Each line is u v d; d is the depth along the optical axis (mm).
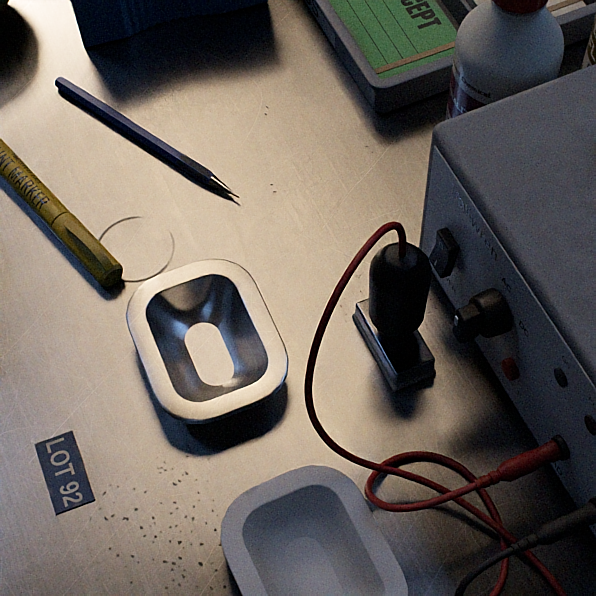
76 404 593
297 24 729
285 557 545
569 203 511
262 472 571
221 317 612
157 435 583
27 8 742
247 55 716
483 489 560
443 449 575
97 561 549
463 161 526
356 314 608
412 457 570
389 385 595
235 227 649
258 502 540
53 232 639
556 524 505
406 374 583
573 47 714
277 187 663
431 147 548
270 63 712
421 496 563
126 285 630
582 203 511
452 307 618
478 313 523
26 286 631
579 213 508
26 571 548
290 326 614
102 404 593
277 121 688
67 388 598
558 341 489
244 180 666
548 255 497
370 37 700
